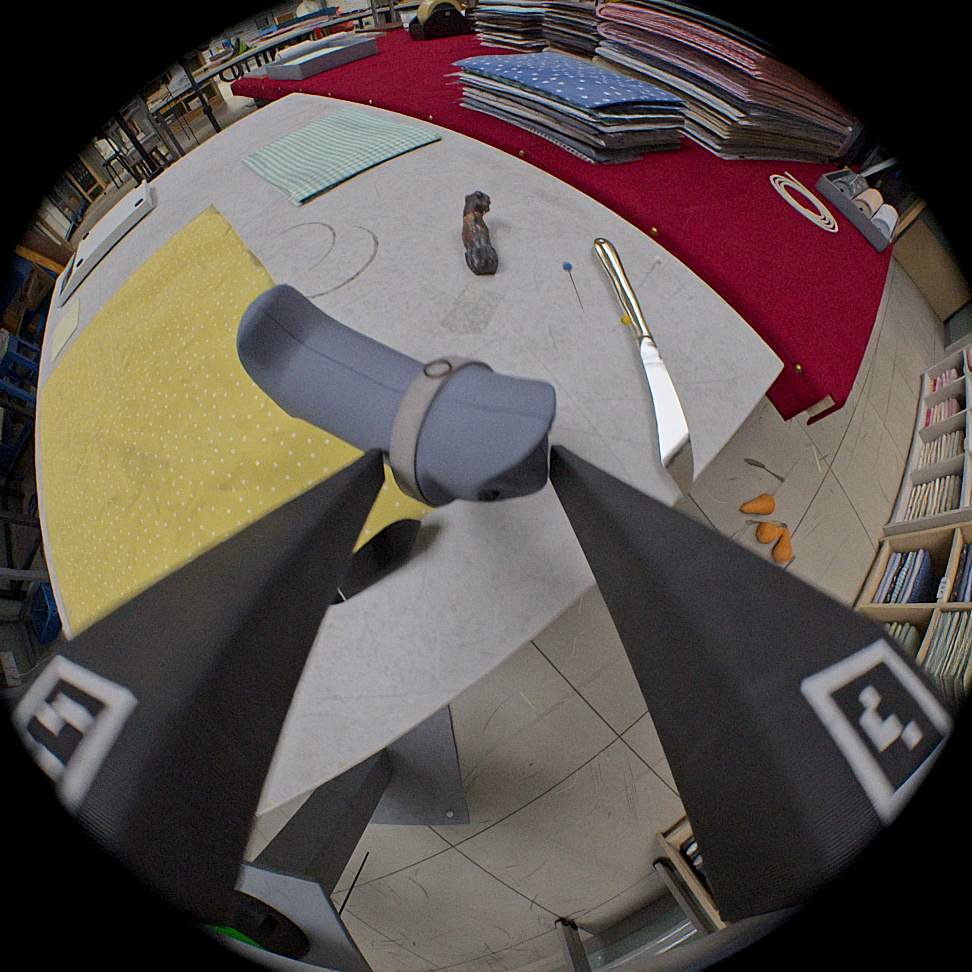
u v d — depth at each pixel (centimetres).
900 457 95.0
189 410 18.4
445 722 80.6
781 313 19.2
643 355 17.8
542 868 69.2
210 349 19.4
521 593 16.0
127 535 16.6
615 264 19.0
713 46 12.7
